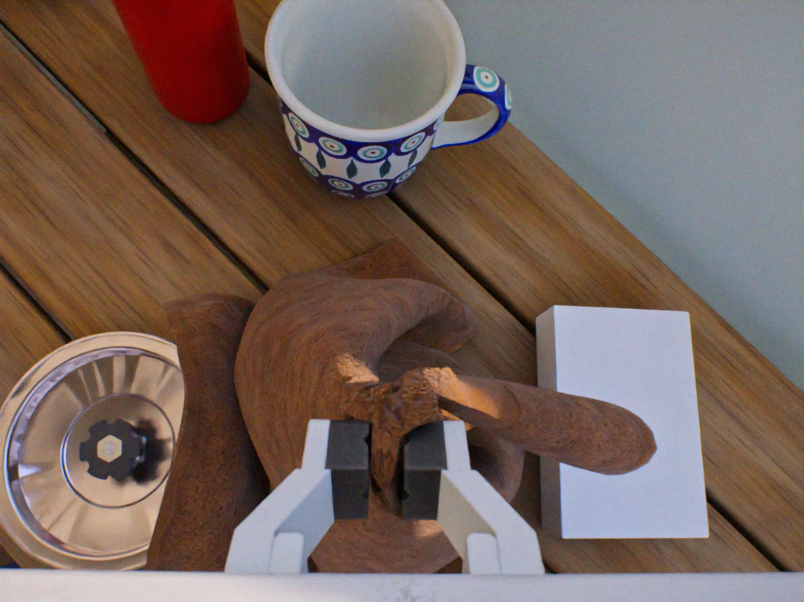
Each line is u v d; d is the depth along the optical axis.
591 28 0.330
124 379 0.277
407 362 0.286
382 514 0.164
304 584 0.102
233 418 0.262
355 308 0.208
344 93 0.351
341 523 0.195
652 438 0.197
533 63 0.383
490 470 0.228
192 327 0.277
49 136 0.342
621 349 0.315
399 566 0.210
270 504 0.124
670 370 0.316
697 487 0.303
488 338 0.341
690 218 0.379
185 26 0.274
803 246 0.330
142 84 0.356
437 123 0.283
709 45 0.287
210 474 0.251
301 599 0.099
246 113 0.358
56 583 0.101
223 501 0.253
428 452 0.138
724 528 0.330
